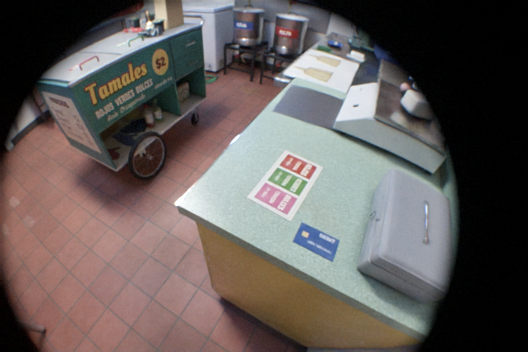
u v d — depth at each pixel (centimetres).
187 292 123.0
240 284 70.9
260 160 52.9
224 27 240.8
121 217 151.2
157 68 127.3
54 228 145.9
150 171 176.1
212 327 112.8
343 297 36.4
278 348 106.9
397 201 35.9
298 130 60.0
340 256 39.0
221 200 46.1
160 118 165.9
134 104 126.8
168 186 167.1
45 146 200.2
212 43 244.2
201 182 48.9
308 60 98.2
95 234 143.5
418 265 29.2
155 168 178.0
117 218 150.8
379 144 54.3
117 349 105.3
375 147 56.9
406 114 49.7
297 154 54.2
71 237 142.0
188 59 144.8
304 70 90.0
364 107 54.9
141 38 120.6
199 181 49.1
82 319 112.9
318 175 50.2
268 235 41.4
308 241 40.6
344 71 92.9
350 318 43.2
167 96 161.2
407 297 34.3
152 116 157.8
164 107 173.1
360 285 35.9
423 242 31.2
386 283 35.0
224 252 54.4
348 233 41.6
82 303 117.9
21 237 141.2
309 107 67.3
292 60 220.4
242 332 111.5
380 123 50.1
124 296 121.1
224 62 263.2
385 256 30.5
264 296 66.2
